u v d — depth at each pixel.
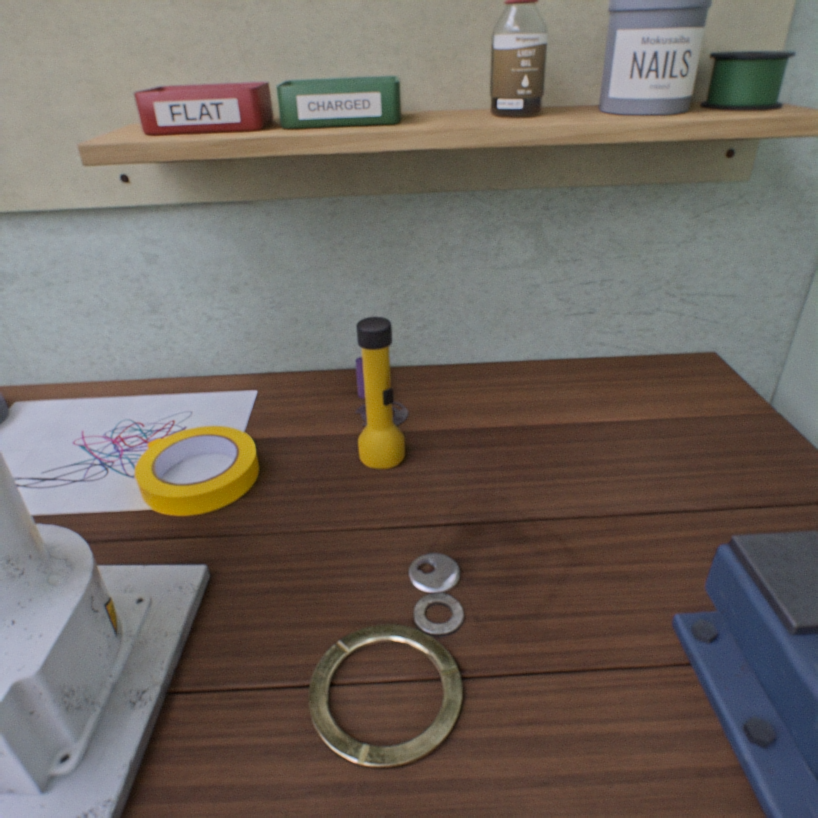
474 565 0.491
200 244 0.699
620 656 0.416
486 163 0.647
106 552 0.516
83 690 0.361
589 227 0.707
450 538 0.518
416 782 0.349
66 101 0.599
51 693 0.330
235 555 0.509
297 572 0.491
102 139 0.519
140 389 0.756
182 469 0.610
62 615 0.350
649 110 0.529
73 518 0.553
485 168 0.649
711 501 0.546
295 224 0.691
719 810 0.331
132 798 0.346
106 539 0.530
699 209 0.700
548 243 0.715
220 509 0.558
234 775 0.355
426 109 0.617
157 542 0.525
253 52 0.584
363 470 0.601
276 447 0.639
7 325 0.741
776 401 0.831
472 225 0.700
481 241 0.711
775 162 0.676
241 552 0.512
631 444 0.624
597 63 0.601
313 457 0.622
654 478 0.576
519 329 0.772
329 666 0.409
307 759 0.362
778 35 0.594
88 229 0.684
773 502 0.542
